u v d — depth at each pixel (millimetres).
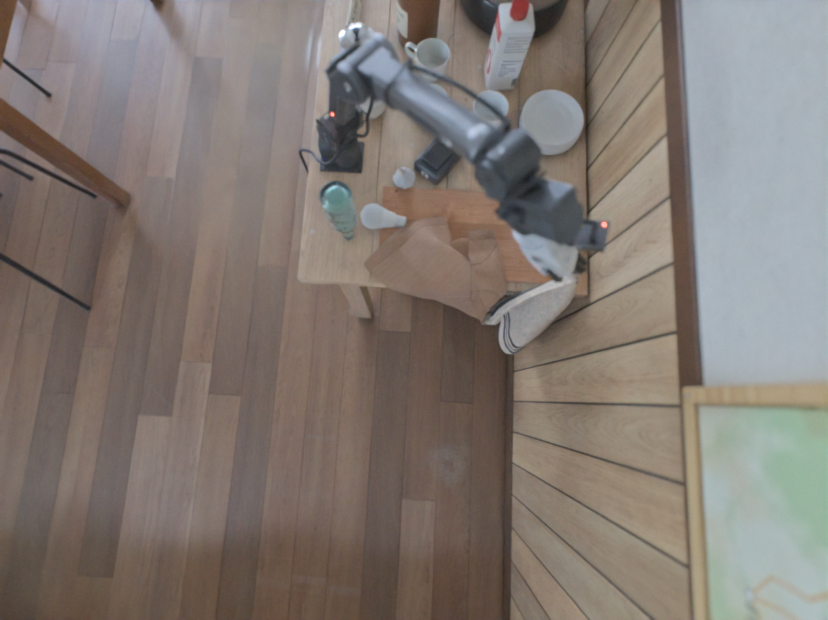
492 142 562
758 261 527
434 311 1816
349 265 1015
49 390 1737
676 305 672
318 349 1781
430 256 991
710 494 568
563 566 1082
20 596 1609
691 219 652
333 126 880
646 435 747
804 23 482
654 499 714
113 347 1769
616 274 890
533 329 1083
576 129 1031
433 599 1630
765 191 523
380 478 1700
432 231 1008
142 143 1923
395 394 1755
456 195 1044
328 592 1629
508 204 621
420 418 1741
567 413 1112
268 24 2034
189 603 1614
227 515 1669
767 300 511
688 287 645
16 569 1624
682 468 636
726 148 593
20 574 1622
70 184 1731
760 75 541
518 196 584
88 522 1657
